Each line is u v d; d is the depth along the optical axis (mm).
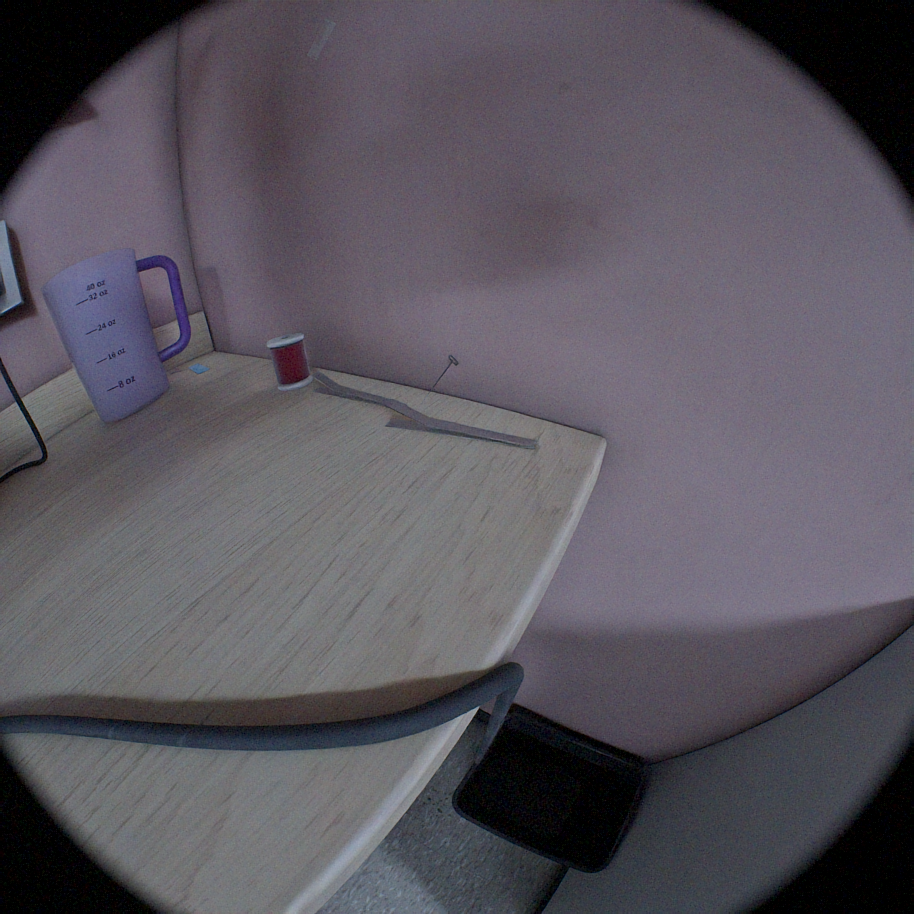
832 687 146
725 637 208
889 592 100
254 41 114
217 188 251
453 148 139
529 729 521
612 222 126
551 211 138
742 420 138
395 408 192
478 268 178
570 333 172
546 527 131
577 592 281
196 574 110
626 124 91
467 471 162
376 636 95
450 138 135
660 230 115
